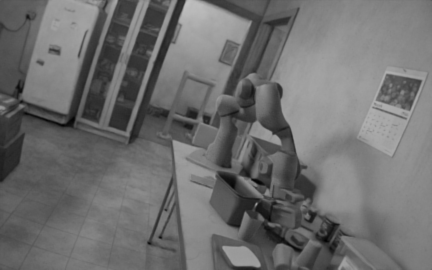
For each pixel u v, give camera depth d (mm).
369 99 1571
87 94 3525
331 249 1233
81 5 3056
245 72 4010
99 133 3728
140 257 1901
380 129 1423
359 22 1846
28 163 2402
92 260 1692
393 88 1407
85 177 2604
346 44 1933
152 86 4050
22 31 3565
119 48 3435
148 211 2493
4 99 1958
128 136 3744
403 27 1432
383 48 1558
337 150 1717
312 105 2142
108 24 3328
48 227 1790
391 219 1192
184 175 1471
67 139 3214
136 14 3348
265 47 3959
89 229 1958
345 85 1824
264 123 1282
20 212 1792
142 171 3212
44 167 2460
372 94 1558
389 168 1297
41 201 2007
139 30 3770
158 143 4315
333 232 1292
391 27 1528
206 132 2443
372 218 1299
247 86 1361
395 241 1130
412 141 1210
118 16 3586
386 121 1397
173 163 1614
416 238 1036
